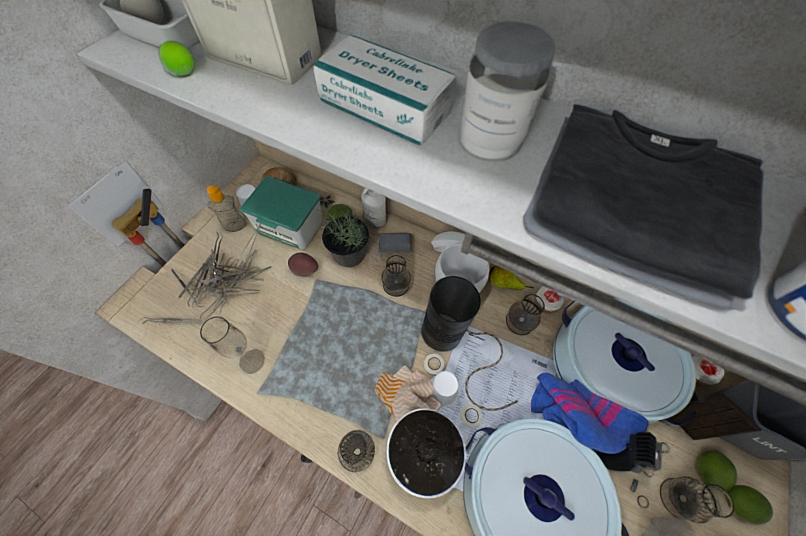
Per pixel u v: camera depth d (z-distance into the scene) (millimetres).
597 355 808
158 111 879
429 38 651
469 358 889
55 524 1471
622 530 653
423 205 517
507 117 481
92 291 923
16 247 741
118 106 798
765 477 766
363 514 1489
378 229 1081
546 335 919
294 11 578
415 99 526
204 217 1102
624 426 730
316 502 1509
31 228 750
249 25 579
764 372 459
